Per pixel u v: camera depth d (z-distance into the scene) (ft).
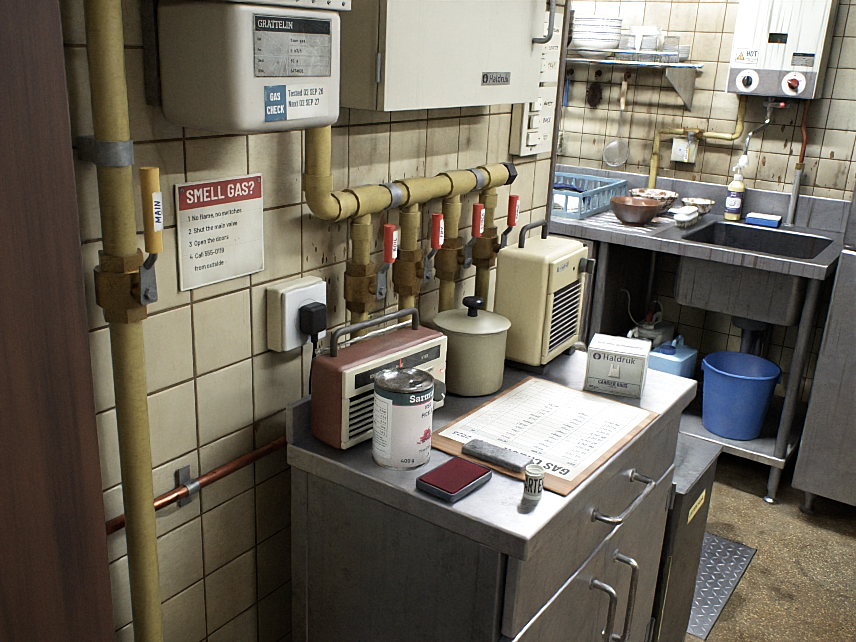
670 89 10.374
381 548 3.488
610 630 3.916
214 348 3.570
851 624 7.049
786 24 9.069
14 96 1.859
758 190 9.965
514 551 3.065
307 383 4.139
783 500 8.981
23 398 2.041
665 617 5.265
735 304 8.696
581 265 4.606
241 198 3.486
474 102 4.226
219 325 3.566
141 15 2.929
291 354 3.993
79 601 2.318
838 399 8.028
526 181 5.581
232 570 3.986
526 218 5.703
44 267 2.010
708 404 9.204
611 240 9.123
